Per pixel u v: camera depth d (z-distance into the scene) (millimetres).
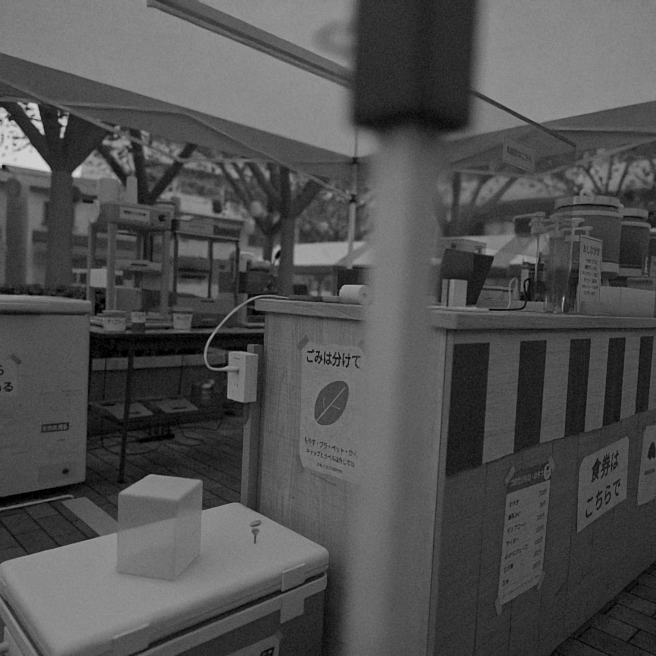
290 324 1389
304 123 3839
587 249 1568
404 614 263
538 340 1279
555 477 1400
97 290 3505
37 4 2531
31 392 2325
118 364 3470
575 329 1413
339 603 1266
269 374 1450
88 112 3028
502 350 1172
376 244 256
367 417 260
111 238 2691
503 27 2783
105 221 2721
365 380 261
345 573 1252
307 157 4098
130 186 2848
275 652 1128
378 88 241
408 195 243
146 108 3221
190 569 1098
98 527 2138
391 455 250
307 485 1344
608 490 1653
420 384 258
